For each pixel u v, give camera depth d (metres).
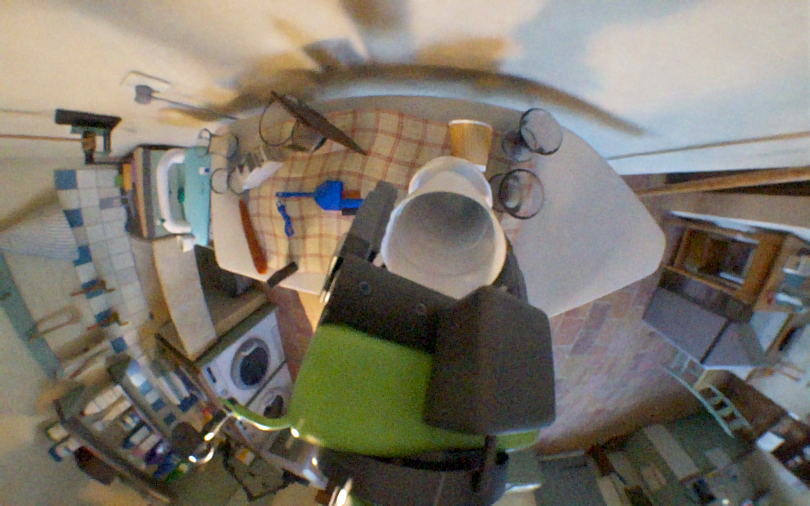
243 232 0.414
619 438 1.316
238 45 0.182
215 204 0.416
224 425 0.966
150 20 0.078
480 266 0.133
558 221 0.282
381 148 0.313
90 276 0.473
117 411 0.440
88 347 0.418
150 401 0.716
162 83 0.193
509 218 0.301
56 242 0.283
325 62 0.277
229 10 0.114
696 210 0.480
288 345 1.722
